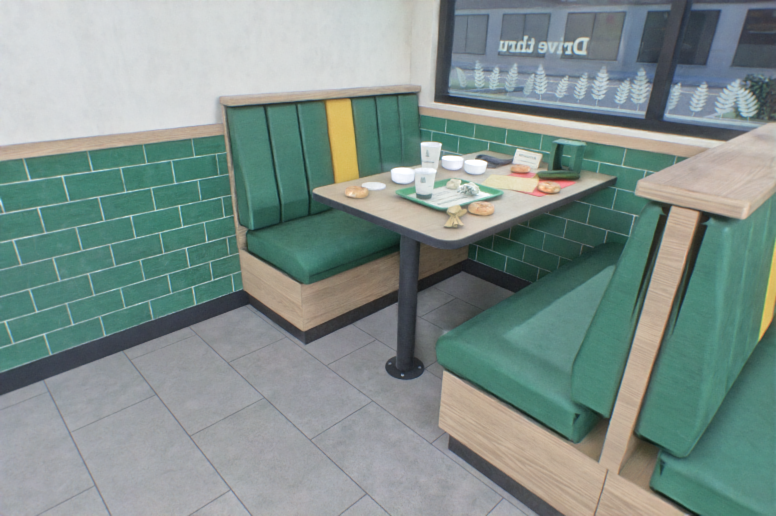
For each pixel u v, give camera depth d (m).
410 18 2.696
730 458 1.070
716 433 1.141
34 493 1.476
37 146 1.686
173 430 1.722
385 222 1.572
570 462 1.269
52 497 1.465
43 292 1.853
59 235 1.829
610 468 1.180
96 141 1.806
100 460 1.595
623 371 1.098
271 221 2.299
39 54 1.624
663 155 1.981
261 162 2.186
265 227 2.304
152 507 1.441
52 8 1.610
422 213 1.633
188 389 1.922
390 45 2.658
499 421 1.415
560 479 1.310
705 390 0.980
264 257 2.201
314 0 2.258
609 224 2.223
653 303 0.994
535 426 1.321
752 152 1.209
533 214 1.698
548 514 1.414
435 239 1.433
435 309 2.534
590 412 1.231
